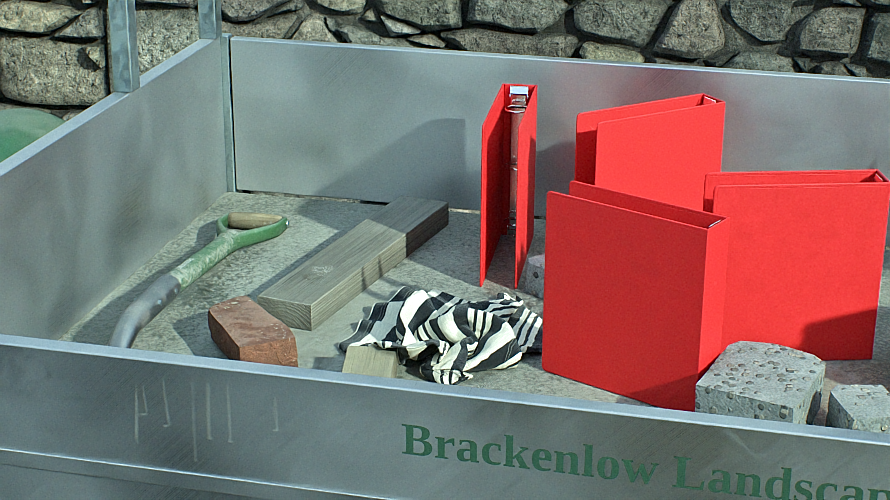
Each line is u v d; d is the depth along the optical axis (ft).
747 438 5.463
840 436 5.394
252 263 9.610
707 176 8.181
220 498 6.063
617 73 9.903
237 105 10.586
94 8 15.825
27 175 8.086
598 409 5.570
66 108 16.410
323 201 10.634
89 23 15.784
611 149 9.075
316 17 15.333
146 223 9.565
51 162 8.323
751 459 5.487
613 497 5.663
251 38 10.436
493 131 9.364
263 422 5.901
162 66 9.714
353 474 5.886
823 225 8.103
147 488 6.127
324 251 9.371
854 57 14.289
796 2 14.259
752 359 7.719
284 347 8.127
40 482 6.238
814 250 8.148
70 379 6.039
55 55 16.077
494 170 9.526
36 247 8.248
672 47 14.495
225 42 10.445
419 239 9.844
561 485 5.696
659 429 5.530
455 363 8.092
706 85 9.797
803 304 8.251
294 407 5.848
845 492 5.446
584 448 5.624
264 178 10.723
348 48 10.265
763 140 9.830
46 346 6.028
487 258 9.455
